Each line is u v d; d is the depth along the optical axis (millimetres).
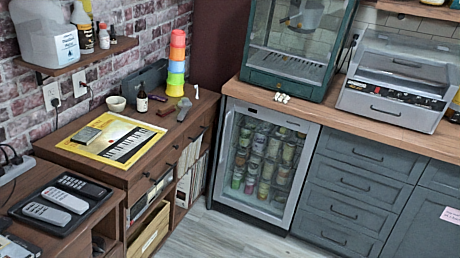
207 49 2534
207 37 2492
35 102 1496
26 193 1341
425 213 1814
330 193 1963
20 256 1094
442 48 1697
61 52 1310
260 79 1907
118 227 1503
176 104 1938
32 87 1462
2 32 1290
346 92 1760
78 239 1221
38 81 1470
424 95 1648
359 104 1763
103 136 1612
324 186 1957
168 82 1975
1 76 1343
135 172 1449
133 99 1889
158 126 1741
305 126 1839
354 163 1826
